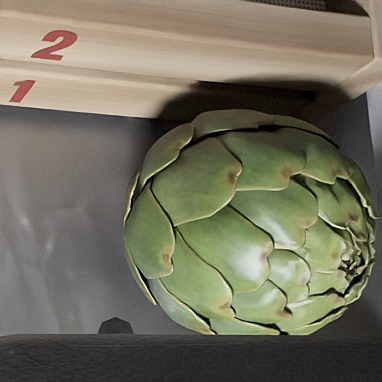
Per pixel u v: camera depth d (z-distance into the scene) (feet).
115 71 1.161
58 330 1.214
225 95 1.237
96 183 1.280
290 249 1.018
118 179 1.297
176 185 1.060
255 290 1.037
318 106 1.314
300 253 1.023
